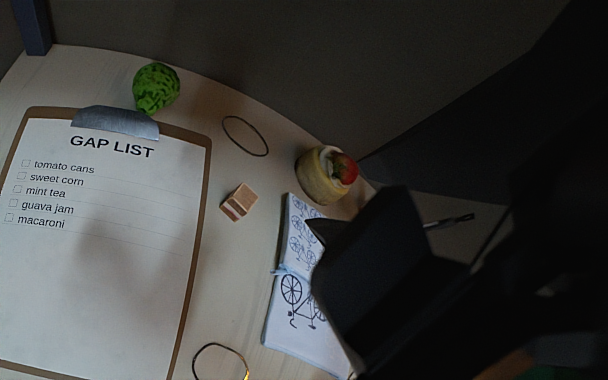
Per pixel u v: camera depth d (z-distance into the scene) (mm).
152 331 226
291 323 218
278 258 218
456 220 78
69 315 225
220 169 205
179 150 199
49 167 204
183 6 102
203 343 232
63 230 214
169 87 154
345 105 123
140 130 192
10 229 213
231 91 185
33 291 222
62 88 191
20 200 209
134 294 221
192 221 210
